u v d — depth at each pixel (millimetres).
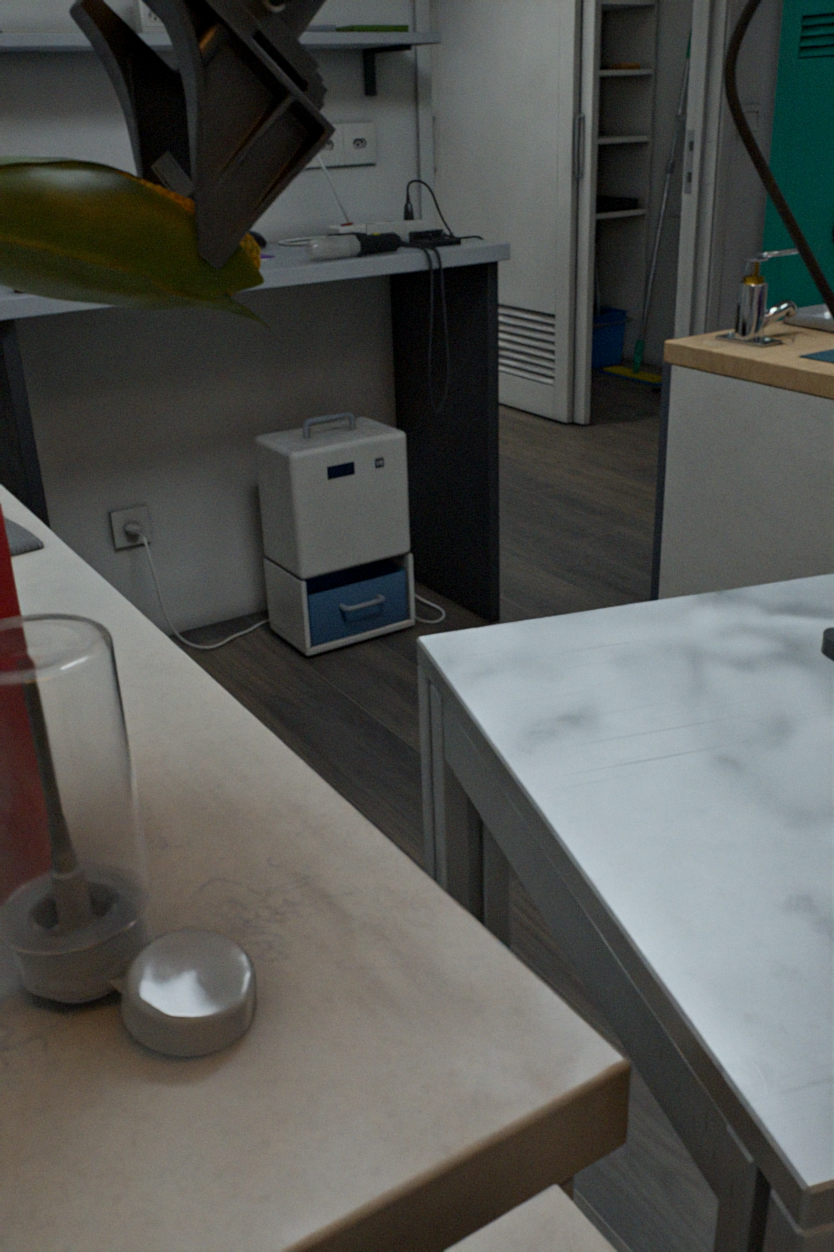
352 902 452
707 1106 359
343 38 2411
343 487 2614
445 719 599
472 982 409
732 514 1535
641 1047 405
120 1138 352
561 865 452
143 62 551
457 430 2792
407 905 449
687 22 4895
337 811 511
